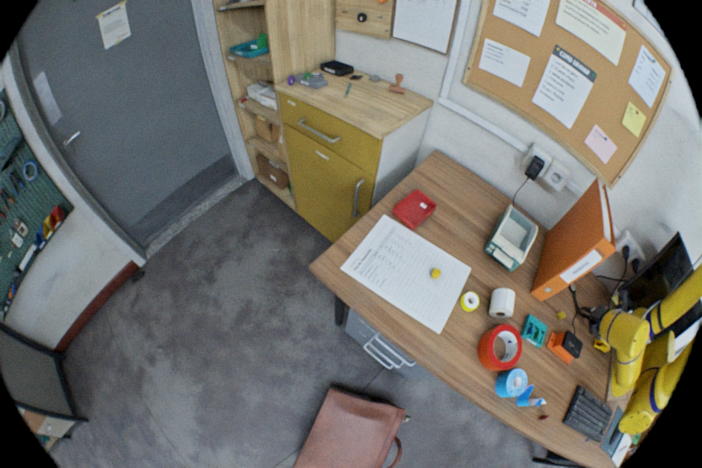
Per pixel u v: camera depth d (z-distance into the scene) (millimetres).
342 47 900
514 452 674
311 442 693
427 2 525
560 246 515
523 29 387
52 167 529
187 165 1398
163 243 1454
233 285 1322
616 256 475
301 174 1171
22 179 357
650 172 255
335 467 616
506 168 739
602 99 315
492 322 521
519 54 451
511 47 455
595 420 235
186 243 1467
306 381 1041
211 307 1235
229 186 1759
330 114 753
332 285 588
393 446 831
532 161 579
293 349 1136
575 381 369
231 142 1543
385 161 793
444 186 786
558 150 539
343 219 1148
